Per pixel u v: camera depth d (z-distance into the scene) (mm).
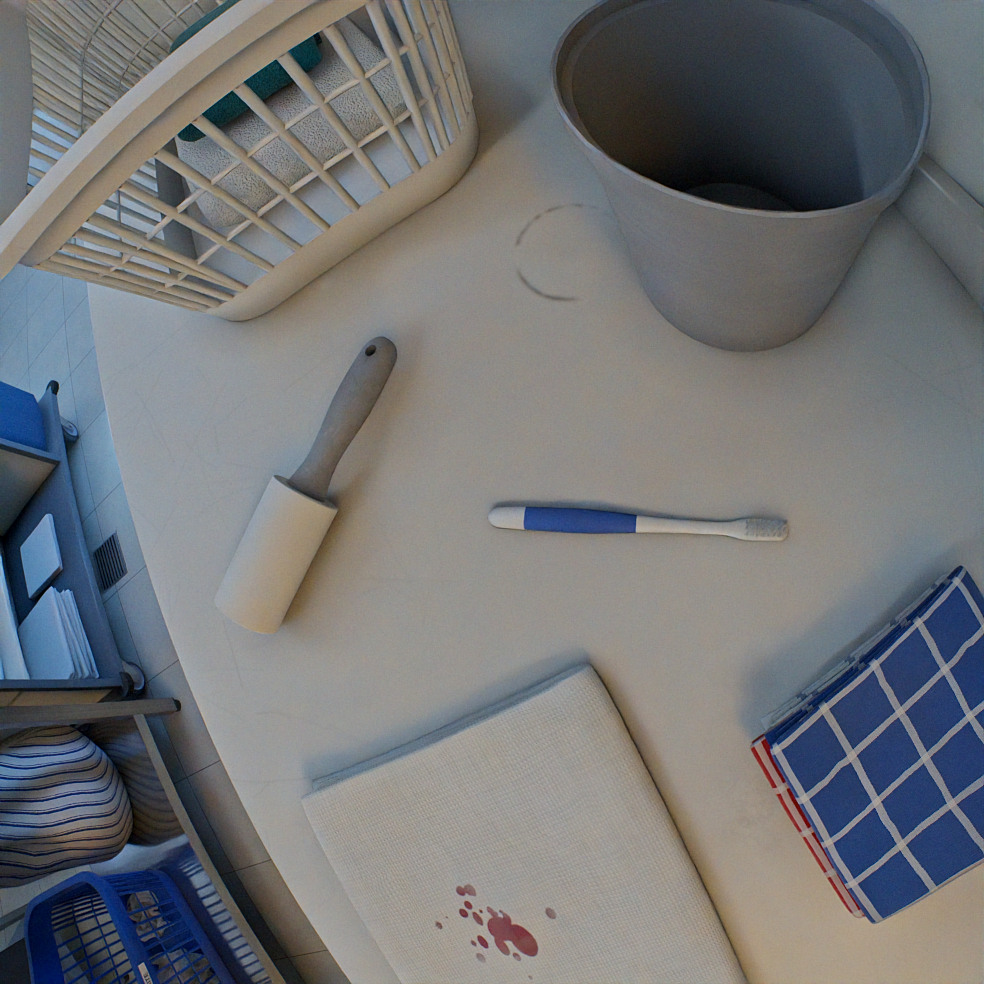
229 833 1434
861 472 344
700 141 359
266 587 409
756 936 304
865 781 273
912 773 265
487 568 410
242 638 460
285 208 523
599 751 348
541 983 329
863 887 256
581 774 349
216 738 454
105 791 1228
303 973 1294
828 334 364
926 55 256
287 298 505
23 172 354
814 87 261
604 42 263
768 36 250
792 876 307
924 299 342
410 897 366
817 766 282
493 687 394
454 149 432
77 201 276
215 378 515
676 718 355
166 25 548
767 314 309
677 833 331
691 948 300
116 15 512
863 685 286
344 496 452
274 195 510
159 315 560
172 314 553
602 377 408
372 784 388
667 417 390
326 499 454
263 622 414
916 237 348
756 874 316
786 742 289
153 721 1571
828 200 328
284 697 440
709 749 345
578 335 418
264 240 523
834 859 267
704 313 333
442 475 431
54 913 1104
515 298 438
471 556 414
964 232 296
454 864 367
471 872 363
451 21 336
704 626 361
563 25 479
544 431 414
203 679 466
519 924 345
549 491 406
